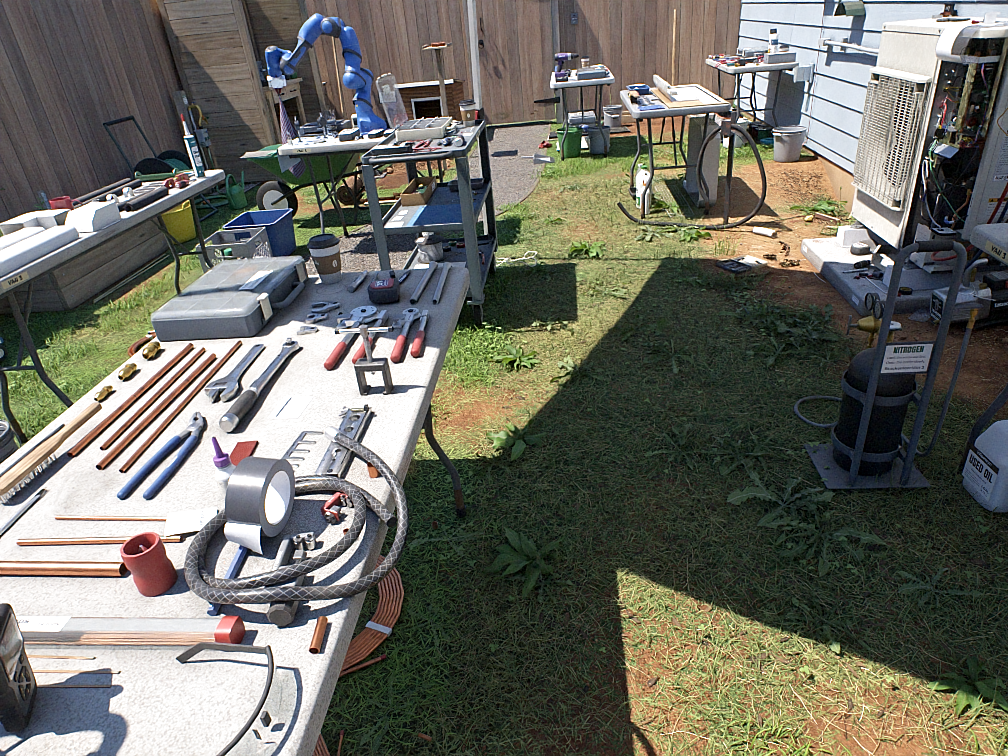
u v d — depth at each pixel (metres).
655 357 2.809
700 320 3.036
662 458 2.243
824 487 2.041
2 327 3.919
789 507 1.979
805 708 1.422
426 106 8.684
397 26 8.372
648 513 2.003
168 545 0.959
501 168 6.574
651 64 8.359
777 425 2.351
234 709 0.715
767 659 1.530
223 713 0.712
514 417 2.550
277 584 0.836
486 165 3.677
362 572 0.886
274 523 0.947
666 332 3.071
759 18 7.241
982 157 2.671
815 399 2.472
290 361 1.458
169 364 1.476
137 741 0.692
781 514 1.932
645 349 2.943
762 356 2.791
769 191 5.283
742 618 1.616
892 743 1.345
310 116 8.314
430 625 1.712
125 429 1.263
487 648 1.636
